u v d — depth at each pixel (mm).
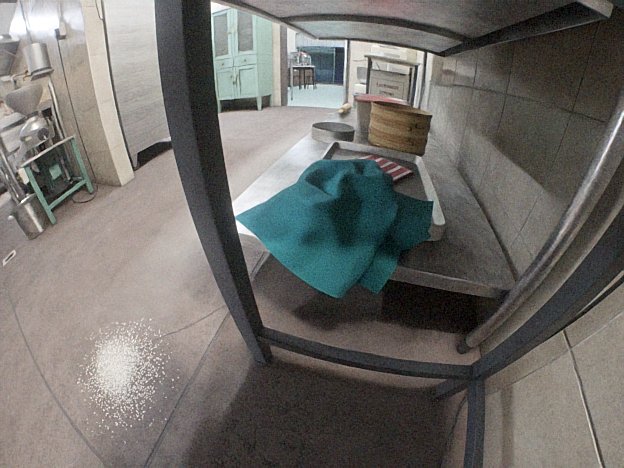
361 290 591
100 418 260
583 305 105
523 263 339
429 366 282
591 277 94
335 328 507
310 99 3663
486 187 557
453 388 295
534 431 144
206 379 397
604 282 82
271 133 1729
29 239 723
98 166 1087
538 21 121
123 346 418
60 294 494
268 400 375
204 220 190
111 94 812
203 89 126
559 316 126
